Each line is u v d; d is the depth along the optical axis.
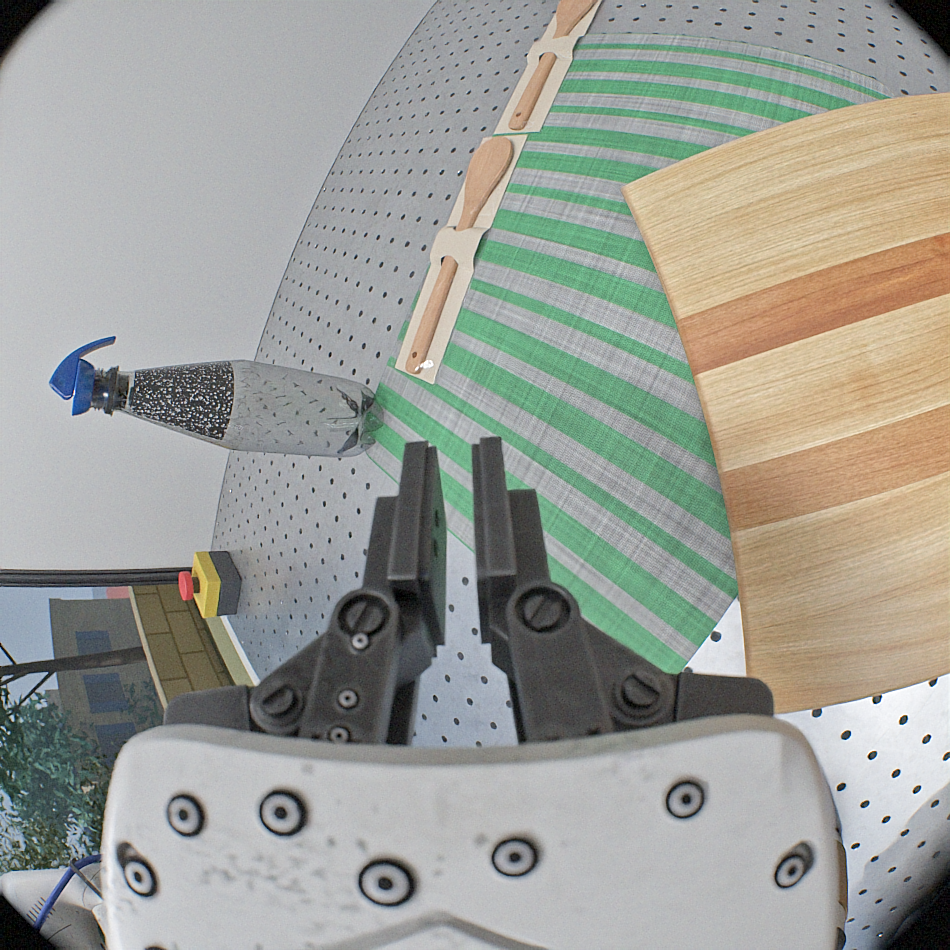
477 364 0.315
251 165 0.419
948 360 0.107
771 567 0.164
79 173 0.273
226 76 0.322
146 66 0.245
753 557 0.170
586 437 0.260
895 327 0.125
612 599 0.245
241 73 0.331
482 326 0.313
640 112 0.230
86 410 0.208
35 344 0.334
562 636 0.070
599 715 0.059
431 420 0.341
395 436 0.366
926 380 0.117
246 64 0.326
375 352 0.391
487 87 0.322
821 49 0.130
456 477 0.323
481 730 0.300
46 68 0.144
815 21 0.121
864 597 0.134
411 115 0.391
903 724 0.125
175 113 0.313
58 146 0.231
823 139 0.132
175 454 0.547
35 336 0.330
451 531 0.323
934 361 0.113
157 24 0.211
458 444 0.323
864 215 0.127
